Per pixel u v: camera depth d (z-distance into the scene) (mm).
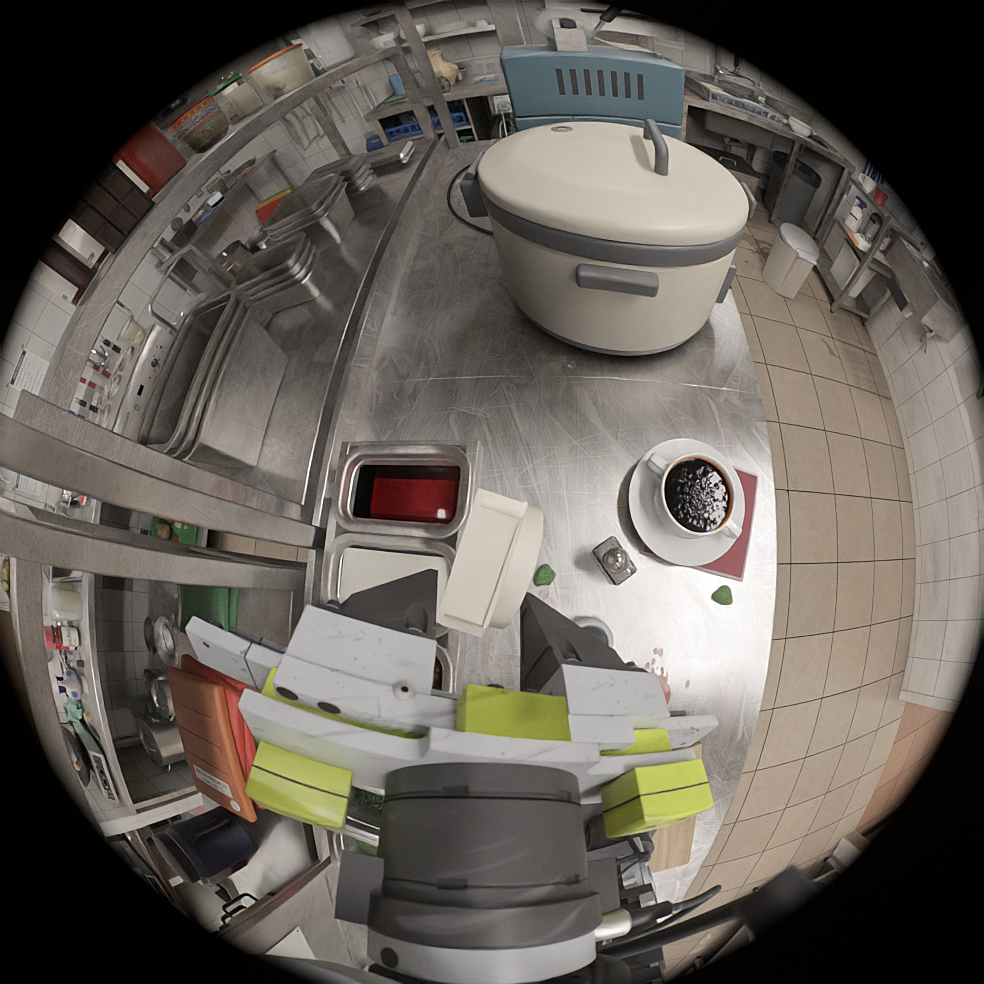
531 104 333
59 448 108
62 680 571
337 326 553
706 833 321
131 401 988
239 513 303
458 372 551
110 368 1091
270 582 419
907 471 1006
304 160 1815
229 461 463
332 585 424
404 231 620
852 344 1205
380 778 85
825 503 1138
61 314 669
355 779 88
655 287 312
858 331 1202
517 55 226
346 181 607
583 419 498
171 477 266
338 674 87
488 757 71
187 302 1651
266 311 621
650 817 67
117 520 1372
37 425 103
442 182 703
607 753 97
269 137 1435
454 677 371
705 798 73
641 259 298
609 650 138
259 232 1950
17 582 81
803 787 844
